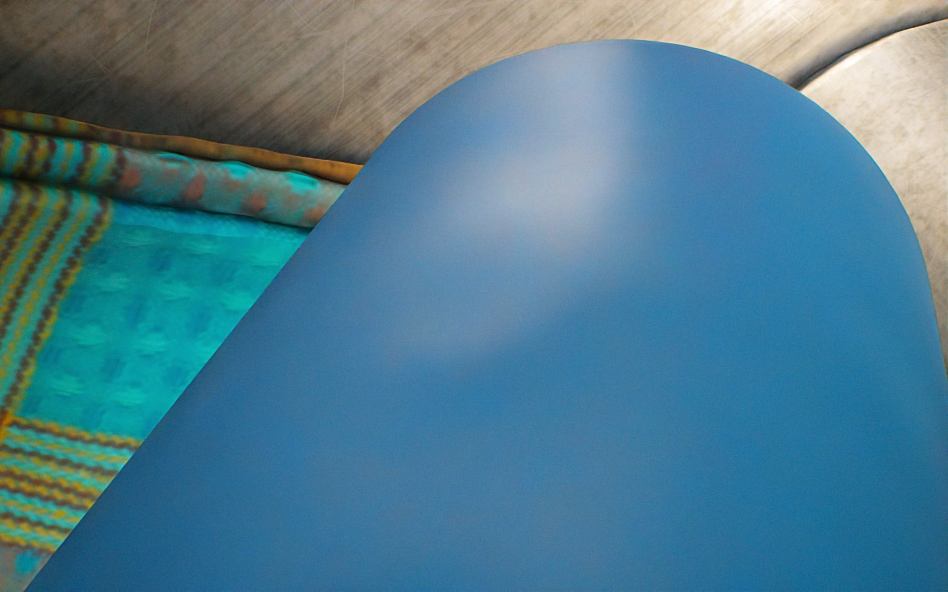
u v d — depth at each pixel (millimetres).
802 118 148
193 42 275
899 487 105
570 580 87
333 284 125
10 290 274
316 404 109
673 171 130
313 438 105
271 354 118
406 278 121
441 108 151
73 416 290
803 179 136
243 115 285
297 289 127
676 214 123
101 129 267
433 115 151
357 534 95
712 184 129
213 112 283
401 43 286
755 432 101
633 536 90
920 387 122
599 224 122
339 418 107
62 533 302
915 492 106
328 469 102
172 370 290
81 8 267
